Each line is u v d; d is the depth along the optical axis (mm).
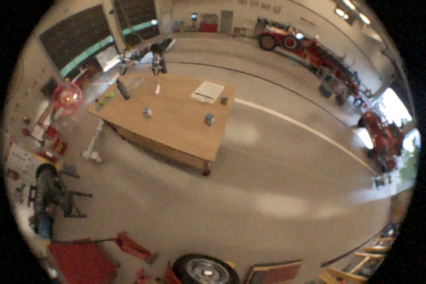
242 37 5868
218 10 4669
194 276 484
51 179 490
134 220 1058
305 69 3936
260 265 758
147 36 5895
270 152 1585
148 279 577
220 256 908
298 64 4135
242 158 1536
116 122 748
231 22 5489
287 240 937
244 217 1162
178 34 6186
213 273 569
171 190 1307
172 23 6189
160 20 5816
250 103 2065
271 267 707
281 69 3195
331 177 1330
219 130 721
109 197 1149
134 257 769
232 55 3372
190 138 689
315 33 3157
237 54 3479
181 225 1102
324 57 2821
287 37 3146
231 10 4453
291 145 1651
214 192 1318
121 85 722
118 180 1295
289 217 1108
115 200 1146
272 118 1911
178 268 535
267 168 1467
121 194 1204
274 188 1328
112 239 701
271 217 1138
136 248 799
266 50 4366
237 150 1592
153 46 804
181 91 905
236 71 2714
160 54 732
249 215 1172
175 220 1128
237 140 1668
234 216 1173
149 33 5853
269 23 4442
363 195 920
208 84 952
